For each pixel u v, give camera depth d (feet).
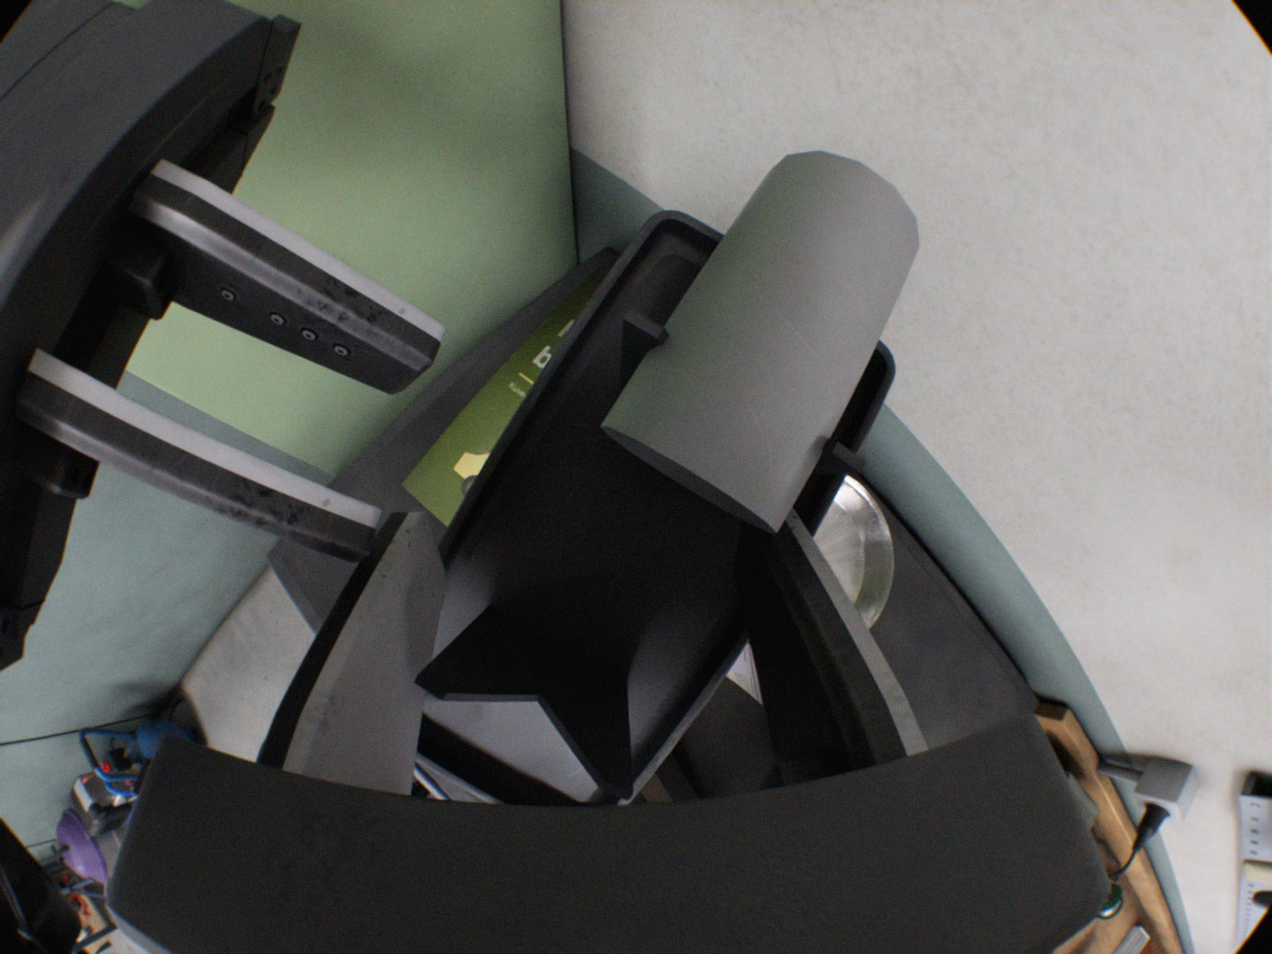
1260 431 0.274
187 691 3.670
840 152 0.690
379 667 0.209
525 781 0.413
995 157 0.468
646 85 0.869
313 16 0.430
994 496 0.987
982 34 0.326
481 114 0.928
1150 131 0.228
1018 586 1.096
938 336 0.834
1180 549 0.522
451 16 0.626
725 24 0.605
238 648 3.868
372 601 0.214
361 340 0.219
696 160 0.979
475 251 1.358
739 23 0.585
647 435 0.217
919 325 0.857
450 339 1.626
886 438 1.218
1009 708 1.178
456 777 0.375
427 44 0.654
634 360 0.296
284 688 3.830
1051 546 0.893
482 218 1.259
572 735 0.280
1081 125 0.314
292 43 0.167
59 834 1.548
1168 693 0.661
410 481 1.184
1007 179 0.479
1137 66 0.179
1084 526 0.762
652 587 0.419
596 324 0.409
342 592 0.218
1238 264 0.211
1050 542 0.890
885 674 0.171
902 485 1.300
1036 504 0.870
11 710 1.216
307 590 1.171
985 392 0.820
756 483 0.213
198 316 0.726
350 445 1.594
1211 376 0.337
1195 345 0.344
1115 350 0.494
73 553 1.687
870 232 0.212
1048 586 0.976
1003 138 0.433
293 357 1.075
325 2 0.421
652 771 0.378
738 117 0.788
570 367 0.411
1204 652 0.511
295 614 4.013
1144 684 0.748
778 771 0.166
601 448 0.418
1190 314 0.329
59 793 1.918
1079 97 0.286
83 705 2.181
